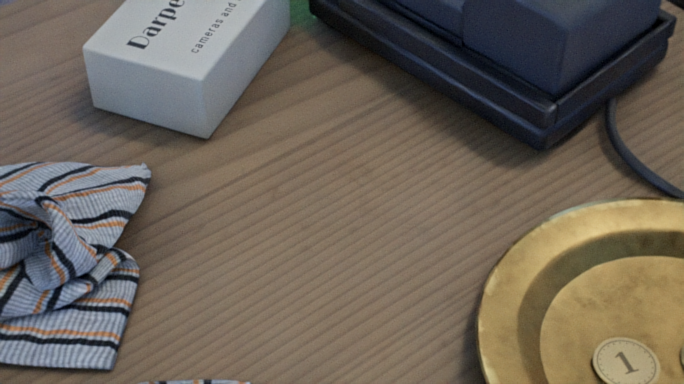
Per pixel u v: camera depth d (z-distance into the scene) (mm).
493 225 467
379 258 454
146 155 498
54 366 412
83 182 457
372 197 479
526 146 503
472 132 509
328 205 476
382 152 500
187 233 464
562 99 479
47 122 514
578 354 413
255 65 533
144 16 512
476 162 495
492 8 482
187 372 413
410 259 453
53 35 561
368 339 424
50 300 423
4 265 425
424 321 431
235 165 493
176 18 511
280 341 423
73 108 521
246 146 502
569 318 425
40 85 533
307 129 511
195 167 492
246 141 505
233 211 473
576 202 477
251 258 454
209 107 495
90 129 510
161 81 490
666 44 530
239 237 462
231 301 438
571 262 440
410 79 537
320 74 539
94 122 514
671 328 422
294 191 482
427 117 517
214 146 502
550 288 432
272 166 493
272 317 432
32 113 518
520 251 438
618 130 510
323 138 506
